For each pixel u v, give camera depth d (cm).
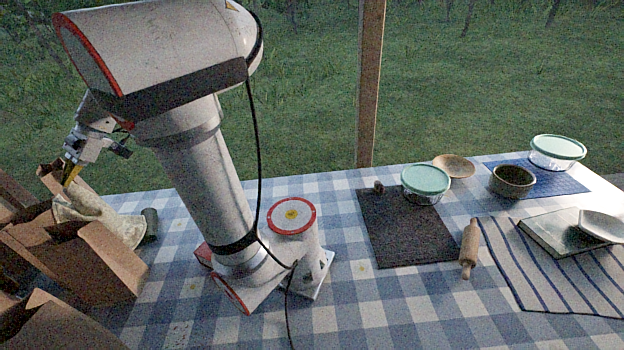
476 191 92.0
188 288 72.0
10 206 80.5
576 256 70.0
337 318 62.7
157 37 25.3
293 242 55.9
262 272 48.8
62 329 47.8
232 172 39.0
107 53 22.7
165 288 72.5
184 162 32.9
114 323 66.1
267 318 64.0
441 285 66.9
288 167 244.2
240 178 237.0
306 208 60.4
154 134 29.1
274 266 52.4
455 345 56.5
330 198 95.2
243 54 32.3
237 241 43.2
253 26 33.8
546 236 72.5
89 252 58.8
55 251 57.4
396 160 239.1
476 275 68.2
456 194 91.7
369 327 60.6
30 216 67.6
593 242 69.9
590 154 223.5
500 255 72.0
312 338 59.8
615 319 57.8
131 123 26.8
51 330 46.2
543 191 89.1
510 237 76.2
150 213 90.4
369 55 113.4
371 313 63.0
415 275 69.6
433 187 83.1
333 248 78.3
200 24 28.1
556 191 88.6
